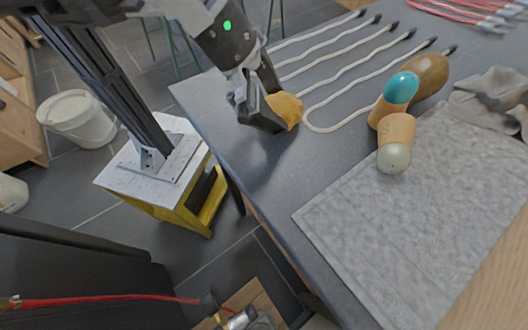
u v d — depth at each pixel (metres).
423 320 0.190
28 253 0.386
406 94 0.257
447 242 0.226
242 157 0.298
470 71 0.400
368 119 0.325
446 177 0.270
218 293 0.884
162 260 0.959
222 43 0.183
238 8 0.180
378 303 0.197
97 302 0.467
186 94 0.377
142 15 0.176
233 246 0.987
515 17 0.500
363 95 0.367
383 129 0.276
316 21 2.231
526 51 0.434
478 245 0.224
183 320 0.783
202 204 0.933
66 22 0.172
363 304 0.199
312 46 0.459
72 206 1.113
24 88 1.456
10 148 1.074
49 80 1.735
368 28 0.499
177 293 0.887
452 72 0.399
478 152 0.291
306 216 0.245
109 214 1.085
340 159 0.293
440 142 0.302
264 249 0.978
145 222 1.058
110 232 1.034
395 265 0.215
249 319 0.329
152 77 1.733
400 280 0.207
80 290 0.442
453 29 0.490
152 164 0.667
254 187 0.272
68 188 1.173
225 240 1.003
